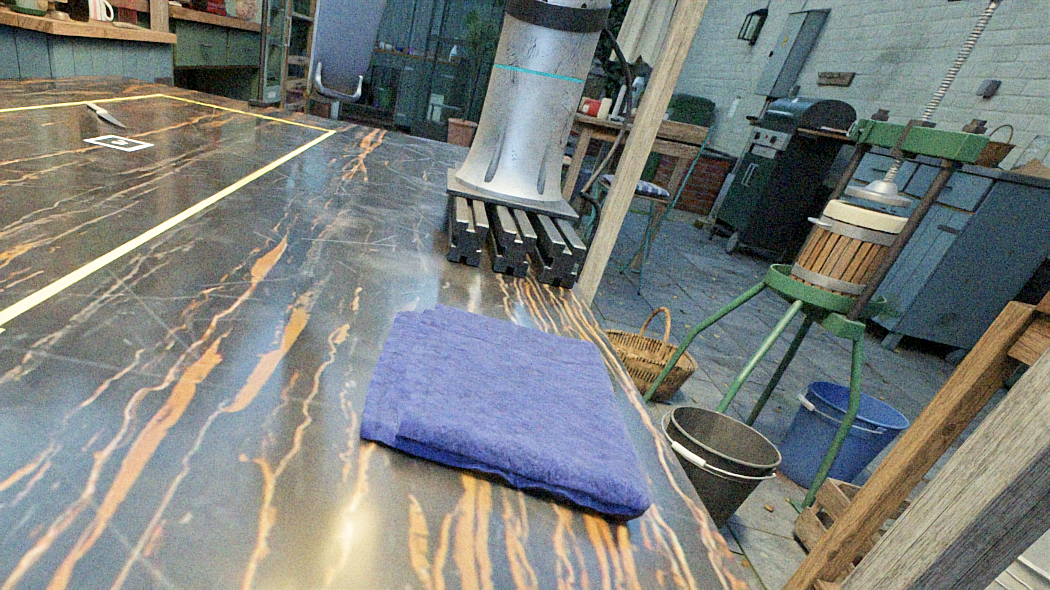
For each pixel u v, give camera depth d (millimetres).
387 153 1260
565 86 674
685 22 1903
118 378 339
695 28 1904
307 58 4792
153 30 2233
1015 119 3304
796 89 5385
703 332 3116
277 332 424
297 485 284
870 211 1521
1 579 213
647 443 373
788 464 1951
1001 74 3442
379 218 761
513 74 685
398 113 8764
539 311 554
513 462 303
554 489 301
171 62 2484
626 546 284
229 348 392
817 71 5174
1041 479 632
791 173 4551
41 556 224
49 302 407
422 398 338
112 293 436
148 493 263
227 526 253
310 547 251
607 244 2286
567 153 5347
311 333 432
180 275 487
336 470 299
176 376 351
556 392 372
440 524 276
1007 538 671
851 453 1804
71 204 603
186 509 258
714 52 7297
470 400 345
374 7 506
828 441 1828
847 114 4291
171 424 309
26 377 325
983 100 3523
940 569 710
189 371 358
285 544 250
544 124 693
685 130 3073
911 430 1129
